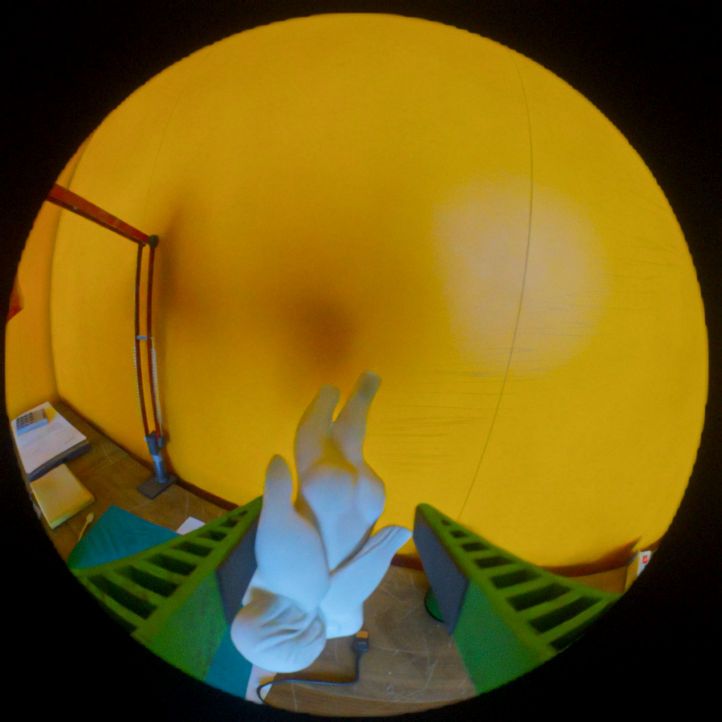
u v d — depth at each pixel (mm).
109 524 295
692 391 217
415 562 385
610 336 253
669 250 194
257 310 344
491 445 317
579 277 250
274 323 342
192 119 298
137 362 370
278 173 297
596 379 269
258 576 78
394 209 281
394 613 276
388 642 233
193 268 352
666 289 212
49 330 513
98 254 399
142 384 388
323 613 75
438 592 62
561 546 325
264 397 370
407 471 349
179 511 380
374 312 313
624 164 185
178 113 298
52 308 495
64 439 399
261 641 56
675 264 194
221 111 287
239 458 408
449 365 308
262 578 77
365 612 276
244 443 397
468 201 262
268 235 318
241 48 243
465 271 281
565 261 251
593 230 232
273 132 284
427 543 79
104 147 346
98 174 364
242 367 367
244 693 120
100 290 414
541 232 250
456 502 344
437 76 223
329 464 92
